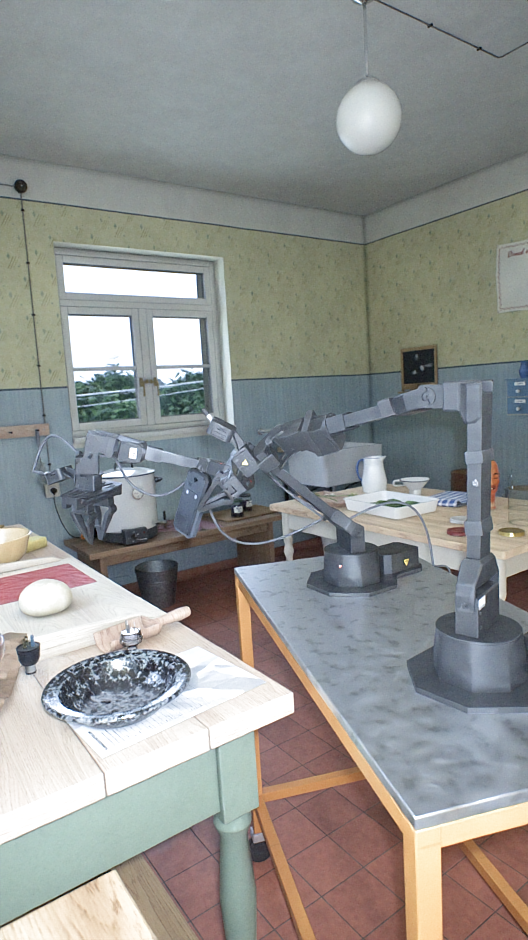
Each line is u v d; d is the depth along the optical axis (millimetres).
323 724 2271
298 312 4624
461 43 2515
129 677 1003
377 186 4259
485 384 843
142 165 3621
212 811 949
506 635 838
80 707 931
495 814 632
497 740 728
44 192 3475
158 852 1674
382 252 4833
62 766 793
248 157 3599
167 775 896
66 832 810
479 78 2817
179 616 1259
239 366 4342
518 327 3944
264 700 934
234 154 3541
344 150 3580
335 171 3917
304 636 1076
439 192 4319
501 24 2395
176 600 3782
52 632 1144
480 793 636
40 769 789
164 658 1000
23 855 778
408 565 1405
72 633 1163
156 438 3998
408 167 3922
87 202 3624
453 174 4103
